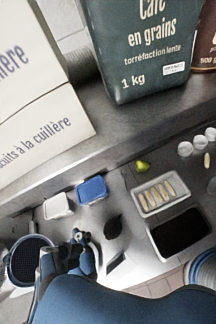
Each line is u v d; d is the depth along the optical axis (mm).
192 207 510
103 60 120
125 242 527
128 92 156
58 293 69
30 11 58
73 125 136
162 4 88
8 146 120
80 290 70
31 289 461
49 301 66
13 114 102
